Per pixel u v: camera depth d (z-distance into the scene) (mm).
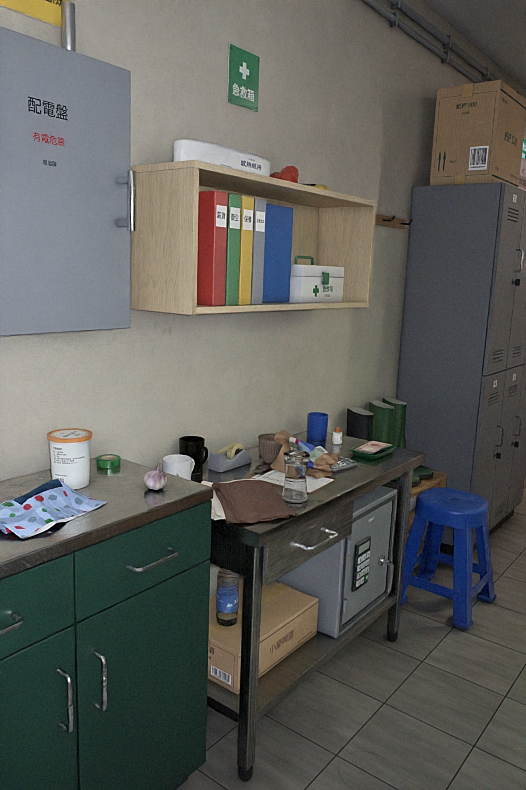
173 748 1561
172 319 1900
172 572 1465
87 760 1338
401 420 2971
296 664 1938
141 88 1688
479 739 1928
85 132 1446
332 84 2378
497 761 1841
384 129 2730
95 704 1321
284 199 2174
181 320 1931
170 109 1777
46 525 1255
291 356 2421
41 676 1212
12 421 1529
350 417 2740
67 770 1297
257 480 1814
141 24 1658
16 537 1211
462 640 2457
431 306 3021
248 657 1658
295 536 1702
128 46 1636
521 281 3130
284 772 1773
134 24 1640
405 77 2811
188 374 1989
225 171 1643
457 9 2909
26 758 1211
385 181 2802
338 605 2060
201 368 2032
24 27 1410
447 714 2035
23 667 1176
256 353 2247
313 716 2003
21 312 1385
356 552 2091
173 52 1756
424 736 1933
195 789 1702
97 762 1362
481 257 2848
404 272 3077
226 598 1874
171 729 1544
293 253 2321
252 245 1812
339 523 1889
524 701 2111
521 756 1864
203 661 1606
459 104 2873
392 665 2283
